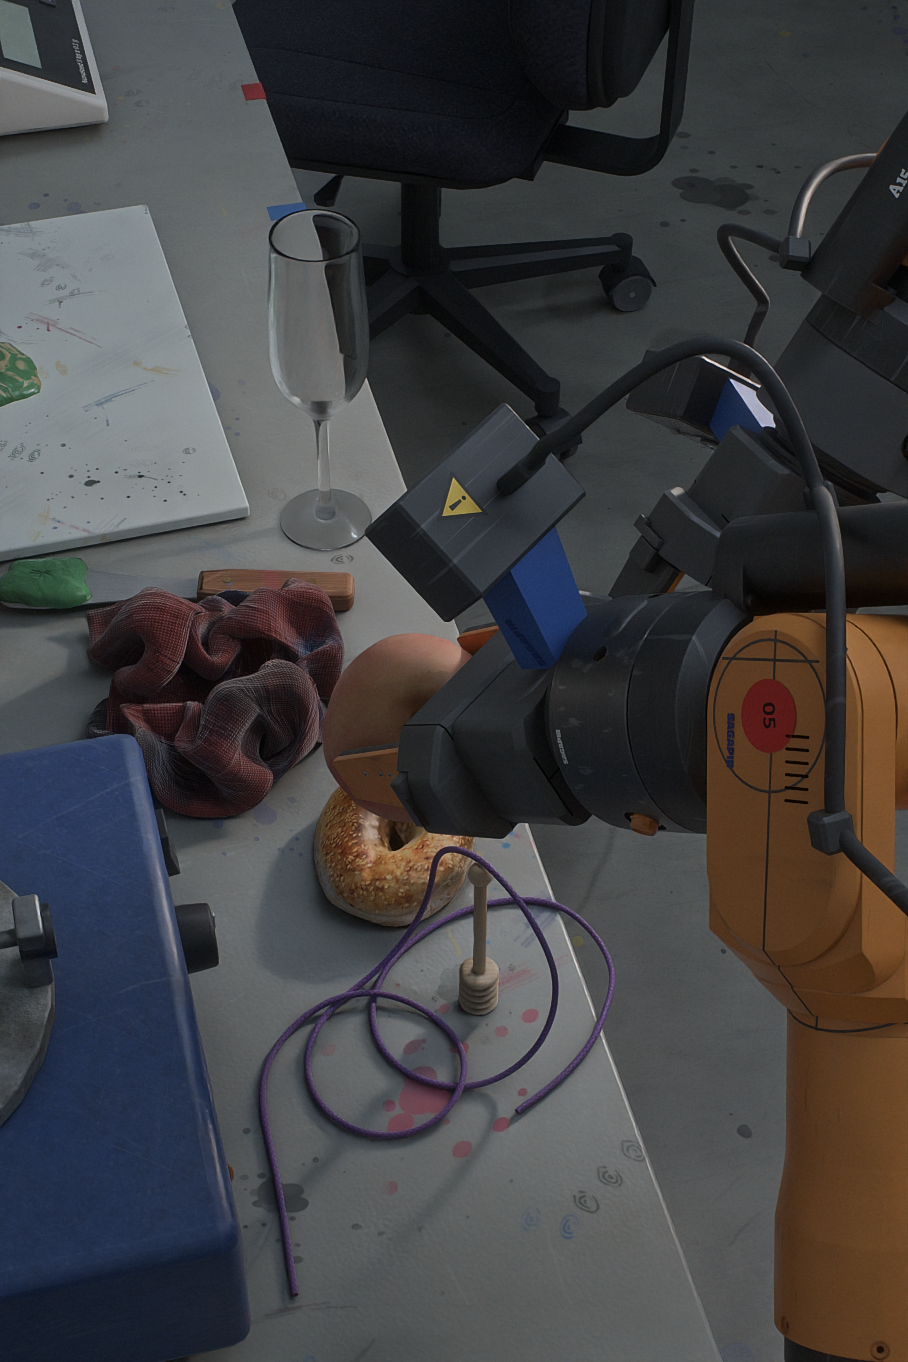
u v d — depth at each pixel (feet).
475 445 2.543
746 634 2.226
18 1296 2.869
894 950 2.167
